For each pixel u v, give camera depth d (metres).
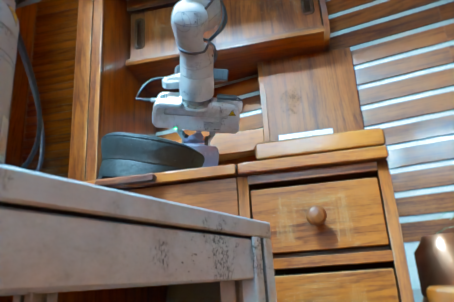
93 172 0.943
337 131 1.093
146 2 1.232
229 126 0.898
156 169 0.692
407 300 0.499
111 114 1.056
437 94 1.033
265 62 1.200
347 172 0.559
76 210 0.204
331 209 0.549
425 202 0.982
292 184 0.664
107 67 1.066
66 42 1.077
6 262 0.169
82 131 0.982
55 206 0.193
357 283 0.516
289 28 1.106
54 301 0.535
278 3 1.137
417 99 1.051
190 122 0.899
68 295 0.722
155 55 1.170
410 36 1.100
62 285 0.189
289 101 1.148
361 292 0.512
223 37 1.144
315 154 0.565
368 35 1.152
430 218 0.974
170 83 0.871
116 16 1.163
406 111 1.055
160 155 0.692
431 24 1.090
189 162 0.726
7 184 0.174
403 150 1.034
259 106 1.245
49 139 1.002
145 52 1.206
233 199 0.583
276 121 1.139
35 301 0.512
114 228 0.225
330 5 1.229
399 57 1.104
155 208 0.256
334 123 1.101
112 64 1.098
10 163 1.001
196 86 0.822
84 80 1.025
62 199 0.197
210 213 0.311
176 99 0.876
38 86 1.062
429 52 1.068
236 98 0.869
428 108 1.034
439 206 0.967
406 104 1.059
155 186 0.617
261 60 1.199
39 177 0.188
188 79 0.818
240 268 0.337
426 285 0.627
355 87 1.118
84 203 0.208
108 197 0.223
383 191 0.542
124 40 1.199
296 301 0.526
